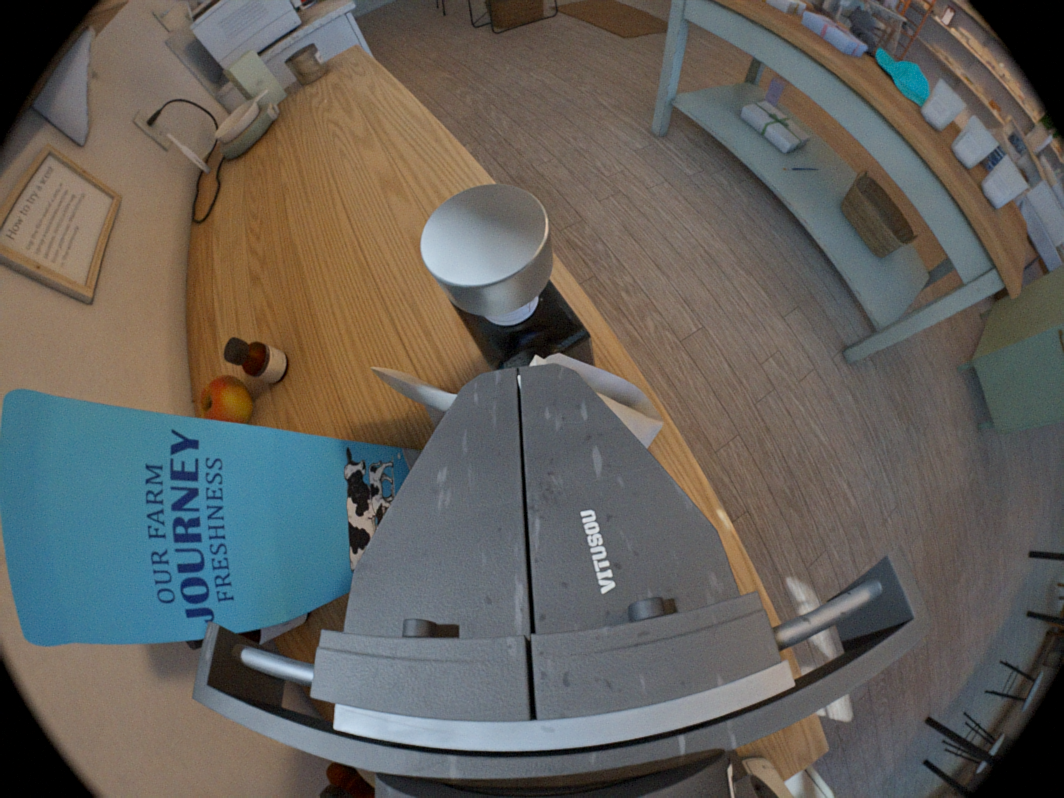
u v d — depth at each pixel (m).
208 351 0.326
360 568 0.060
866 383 0.984
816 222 0.888
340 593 0.143
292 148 0.382
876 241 0.795
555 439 0.079
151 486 0.068
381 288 0.305
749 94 1.028
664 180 1.211
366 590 0.056
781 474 0.980
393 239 0.314
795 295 1.075
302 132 0.389
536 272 0.102
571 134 1.301
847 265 0.850
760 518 0.964
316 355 0.301
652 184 1.212
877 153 0.470
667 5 1.590
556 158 1.279
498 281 0.095
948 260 0.666
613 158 1.253
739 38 0.564
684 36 0.732
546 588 0.054
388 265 0.309
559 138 1.302
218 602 0.080
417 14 1.874
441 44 1.632
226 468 0.096
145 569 0.059
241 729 0.148
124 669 0.085
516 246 0.097
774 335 1.060
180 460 0.080
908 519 0.857
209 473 0.089
